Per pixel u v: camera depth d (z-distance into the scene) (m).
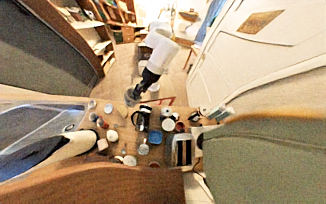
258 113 0.056
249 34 0.537
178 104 1.807
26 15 0.944
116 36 2.782
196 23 2.553
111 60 2.124
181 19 2.464
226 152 0.076
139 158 0.495
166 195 0.136
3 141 0.563
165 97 0.806
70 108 0.696
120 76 2.024
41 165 0.301
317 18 0.383
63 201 0.128
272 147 0.052
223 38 0.731
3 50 0.841
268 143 0.053
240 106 0.533
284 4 0.470
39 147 0.305
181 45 3.592
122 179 0.139
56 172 0.148
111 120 0.612
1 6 0.860
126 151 0.507
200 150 0.502
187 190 0.316
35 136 0.606
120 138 0.553
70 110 0.727
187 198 0.287
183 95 1.943
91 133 0.454
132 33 2.743
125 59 2.439
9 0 0.893
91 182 0.135
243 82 0.522
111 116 0.630
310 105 0.351
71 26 0.998
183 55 2.964
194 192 0.311
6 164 0.286
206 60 1.145
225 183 0.077
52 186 0.134
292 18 0.428
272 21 0.473
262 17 0.510
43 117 0.639
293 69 0.377
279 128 0.051
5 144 0.569
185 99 1.894
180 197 0.137
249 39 0.529
